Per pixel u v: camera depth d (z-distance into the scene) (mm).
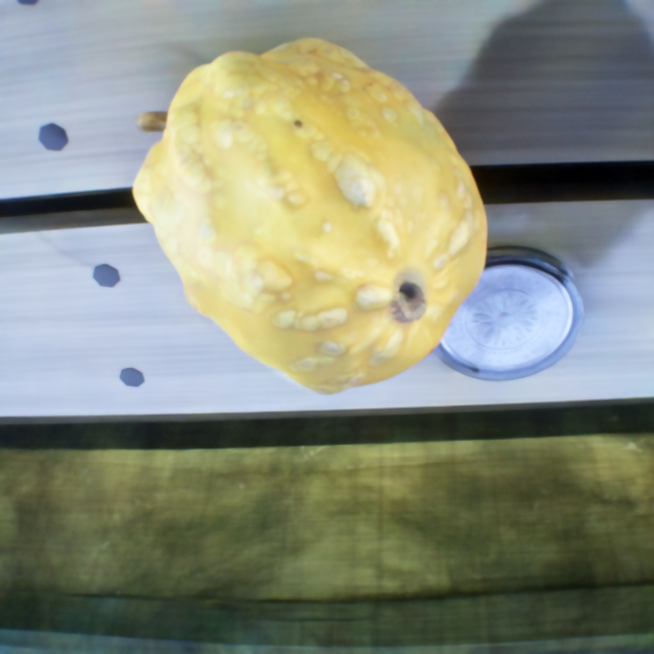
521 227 219
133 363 259
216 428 765
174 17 187
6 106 203
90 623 587
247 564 646
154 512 695
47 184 218
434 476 694
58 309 247
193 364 258
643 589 561
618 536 627
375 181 143
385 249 147
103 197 232
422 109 171
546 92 193
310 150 144
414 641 555
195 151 151
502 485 680
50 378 266
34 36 191
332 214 144
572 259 225
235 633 573
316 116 149
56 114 204
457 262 159
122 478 727
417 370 255
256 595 623
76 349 257
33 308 247
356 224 145
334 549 649
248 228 145
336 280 145
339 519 671
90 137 208
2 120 206
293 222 143
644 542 619
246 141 146
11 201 225
